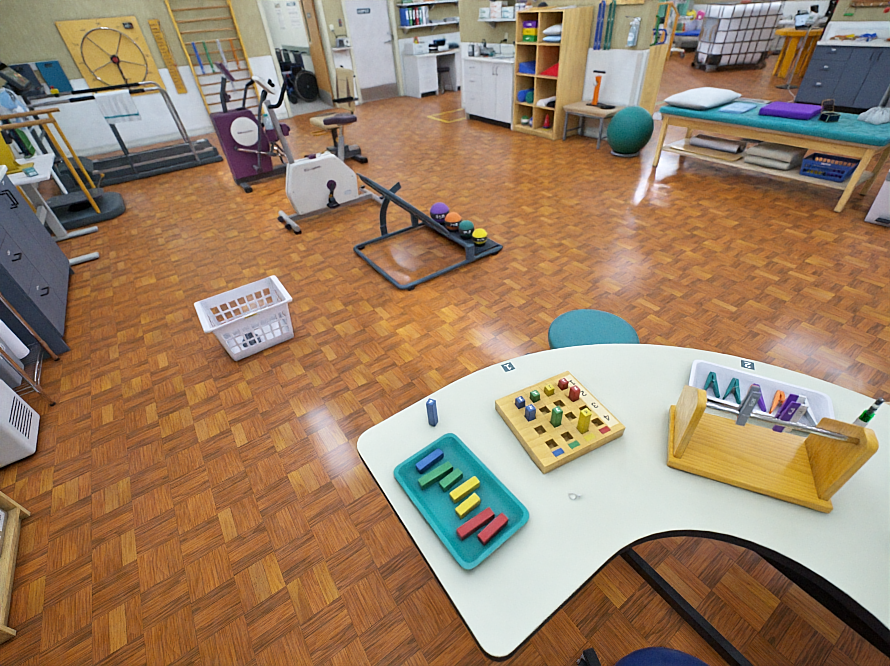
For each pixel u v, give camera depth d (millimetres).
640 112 4766
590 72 5469
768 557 915
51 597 1555
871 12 5686
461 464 1044
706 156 4313
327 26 7760
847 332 2408
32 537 1743
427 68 8605
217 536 1697
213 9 6746
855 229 3336
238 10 6928
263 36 7286
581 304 2778
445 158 5469
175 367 2532
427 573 1538
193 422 2181
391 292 3036
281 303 2480
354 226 3975
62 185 4946
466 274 3167
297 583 1539
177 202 4791
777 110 3761
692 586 1453
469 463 1037
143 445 2083
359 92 8639
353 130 6991
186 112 7179
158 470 1962
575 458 1037
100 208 4547
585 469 1016
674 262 3117
